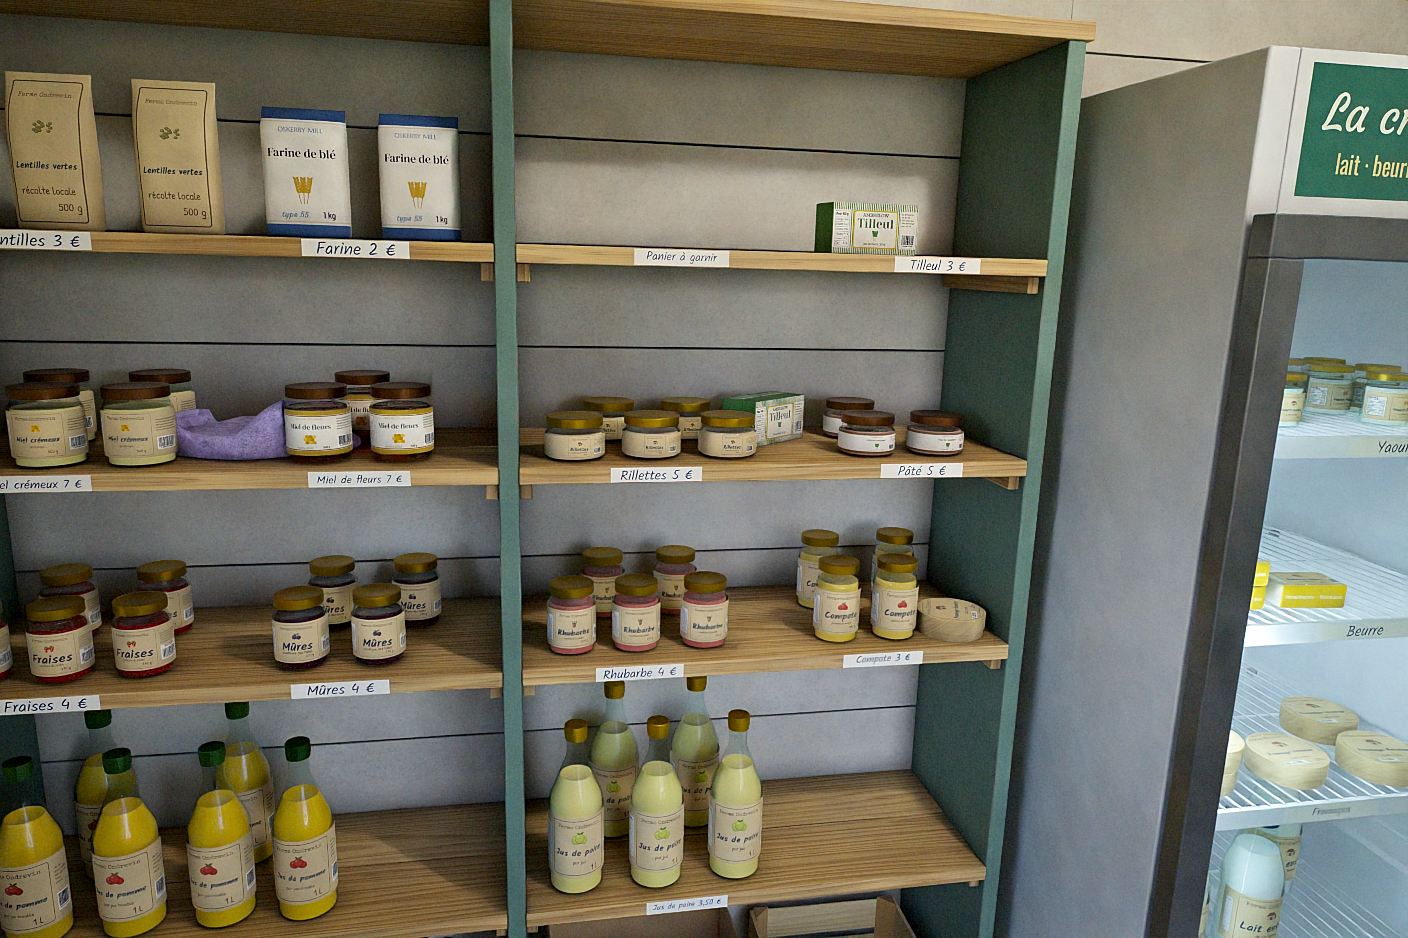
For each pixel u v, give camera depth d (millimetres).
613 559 1578
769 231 1648
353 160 1501
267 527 1597
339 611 1503
